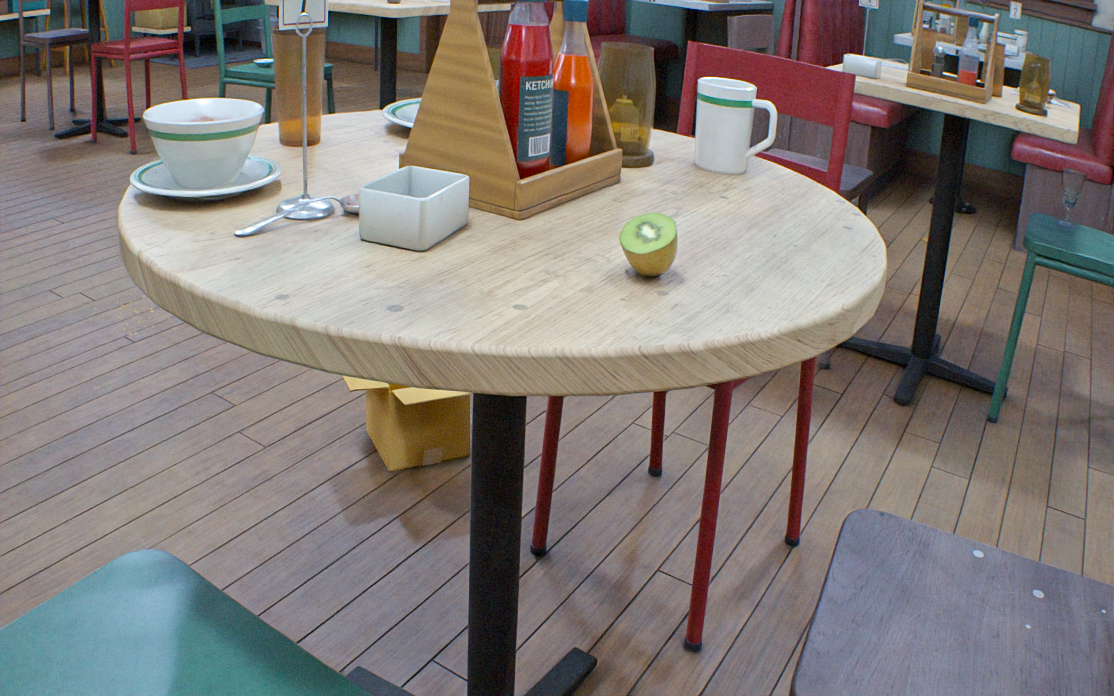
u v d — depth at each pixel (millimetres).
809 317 783
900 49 5474
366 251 851
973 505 2151
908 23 5408
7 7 6587
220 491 1995
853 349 2977
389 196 853
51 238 3418
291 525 1909
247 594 1698
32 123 5330
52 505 1874
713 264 889
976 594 983
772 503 2119
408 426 2116
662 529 2000
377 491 2053
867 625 933
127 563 931
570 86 1060
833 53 4965
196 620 867
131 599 881
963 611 956
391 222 859
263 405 2361
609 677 1586
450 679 1553
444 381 688
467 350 681
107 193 4005
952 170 2638
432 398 2022
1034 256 2408
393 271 809
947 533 1093
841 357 2910
